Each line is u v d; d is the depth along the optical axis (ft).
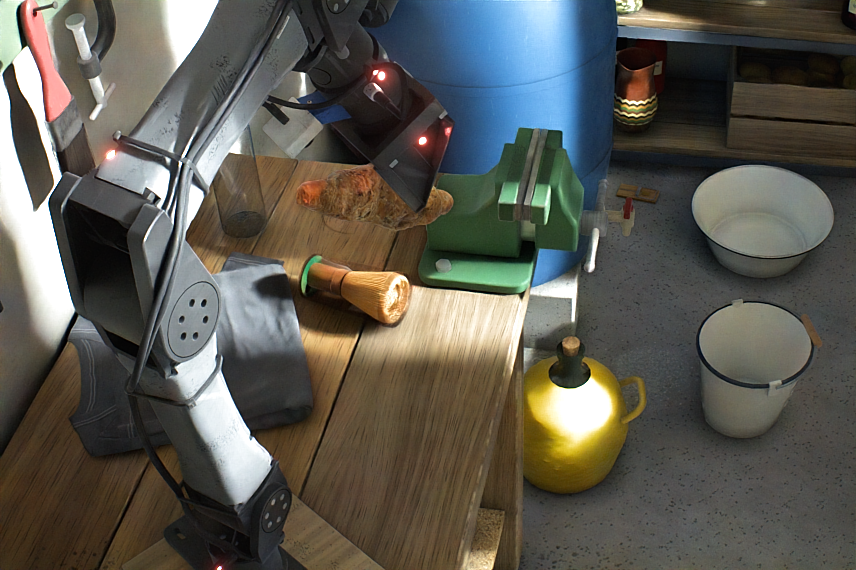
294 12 2.464
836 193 8.869
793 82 8.922
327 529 3.205
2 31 3.321
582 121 6.706
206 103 2.308
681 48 9.757
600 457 6.292
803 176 9.087
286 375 3.717
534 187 4.014
